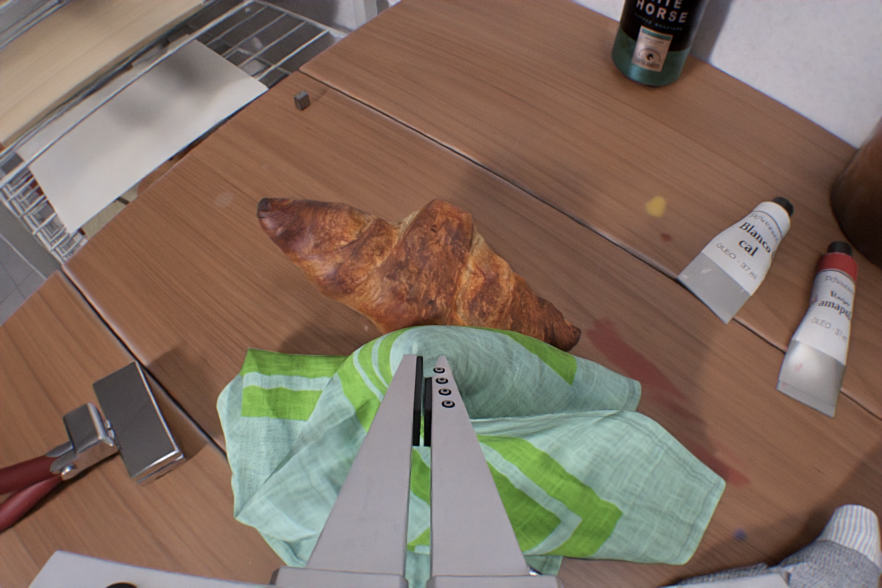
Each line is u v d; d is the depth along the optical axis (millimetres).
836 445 246
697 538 226
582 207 327
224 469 251
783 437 251
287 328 289
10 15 513
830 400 257
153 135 570
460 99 378
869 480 235
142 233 325
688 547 223
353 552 90
